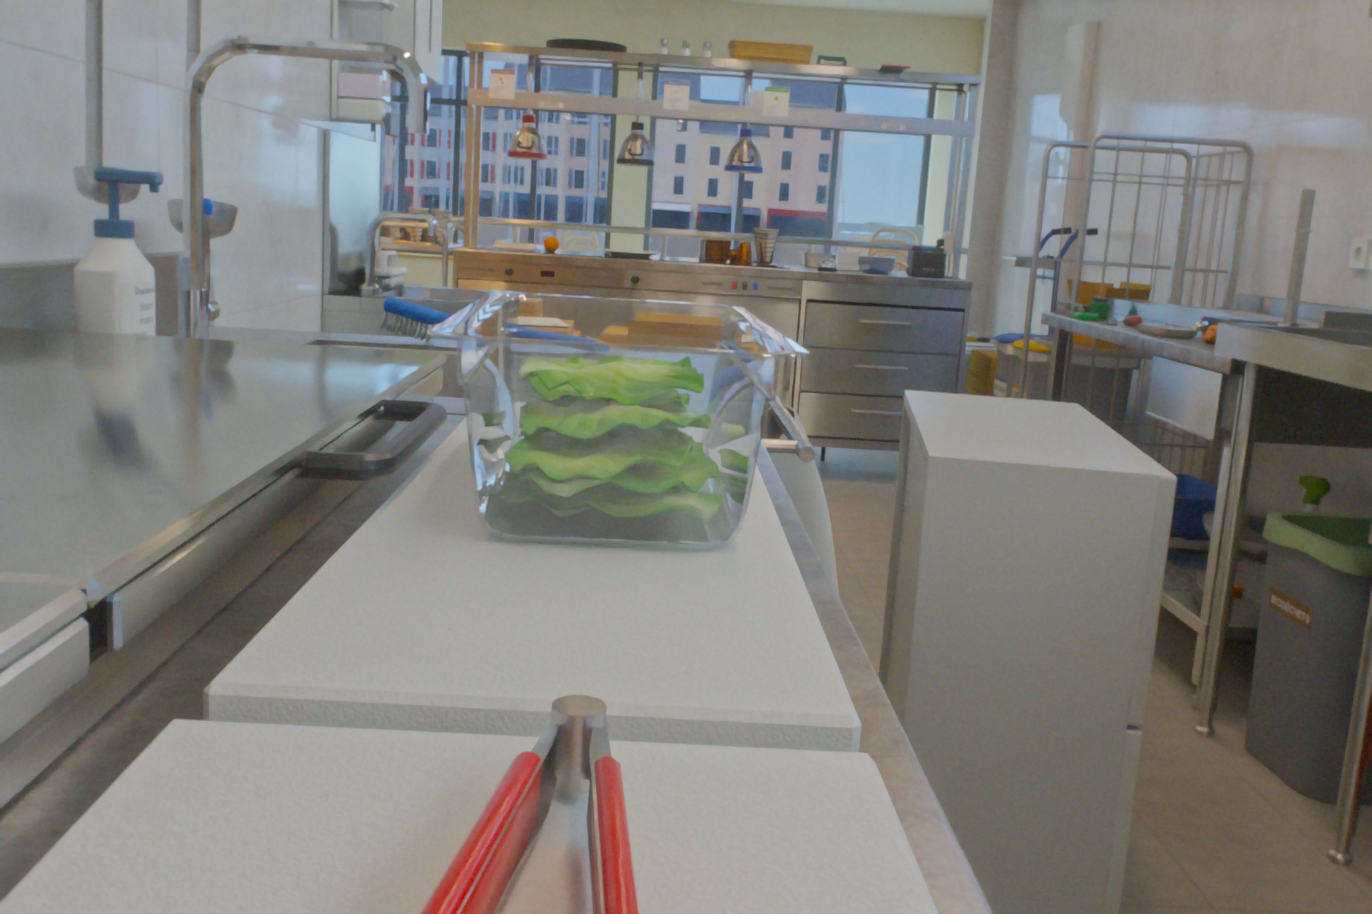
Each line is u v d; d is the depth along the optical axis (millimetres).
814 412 5336
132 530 438
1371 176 3494
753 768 364
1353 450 3506
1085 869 1877
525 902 286
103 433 605
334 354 968
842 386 5319
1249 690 3137
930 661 1857
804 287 5243
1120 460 1869
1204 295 4501
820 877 305
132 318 1132
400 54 1305
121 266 1120
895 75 5271
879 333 5282
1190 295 4618
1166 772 2613
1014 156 6991
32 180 1217
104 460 546
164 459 556
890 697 2476
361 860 300
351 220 2464
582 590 526
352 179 2453
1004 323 7002
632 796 341
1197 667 2966
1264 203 4097
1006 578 1822
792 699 419
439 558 560
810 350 5290
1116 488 1780
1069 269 5959
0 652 325
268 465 559
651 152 5440
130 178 1125
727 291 5240
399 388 836
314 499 671
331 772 345
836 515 4776
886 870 310
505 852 275
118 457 554
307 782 338
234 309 1833
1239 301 4148
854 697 478
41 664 348
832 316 5266
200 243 1339
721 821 330
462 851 257
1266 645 2683
